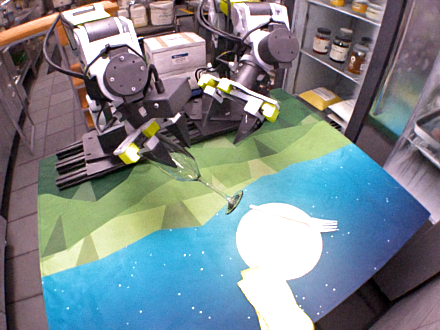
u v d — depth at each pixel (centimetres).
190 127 83.2
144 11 317.3
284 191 65.9
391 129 76.3
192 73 209.5
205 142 79.7
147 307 44.1
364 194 64.8
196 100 89.4
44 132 205.9
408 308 72.1
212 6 54.5
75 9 42.2
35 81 291.1
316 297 45.6
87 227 56.6
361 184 67.5
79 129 207.9
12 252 120.7
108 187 66.0
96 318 41.4
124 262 50.9
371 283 114.3
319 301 45.0
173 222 58.8
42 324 94.5
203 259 52.2
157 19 323.5
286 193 65.4
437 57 52.9
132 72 30.2
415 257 78.0
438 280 70.2
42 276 46.3
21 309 97.7
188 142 45.9
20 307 98.3
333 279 48.2
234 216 60.3
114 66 28.8
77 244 53.1
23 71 248.3
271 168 71.9
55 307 41.8
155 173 70.0
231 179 68.8
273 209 61.8
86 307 42.8
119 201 62.7
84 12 40.8
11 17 253.9
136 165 72.1
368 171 71.2
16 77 208.2
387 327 71.3
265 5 40.9
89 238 54.5
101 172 68.2
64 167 68.1
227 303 45.4
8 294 101.9
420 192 95.6
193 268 50.7
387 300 106.3
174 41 193.1
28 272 113.5
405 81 65.4
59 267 48.4
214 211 61.3
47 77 297.0
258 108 41.5
